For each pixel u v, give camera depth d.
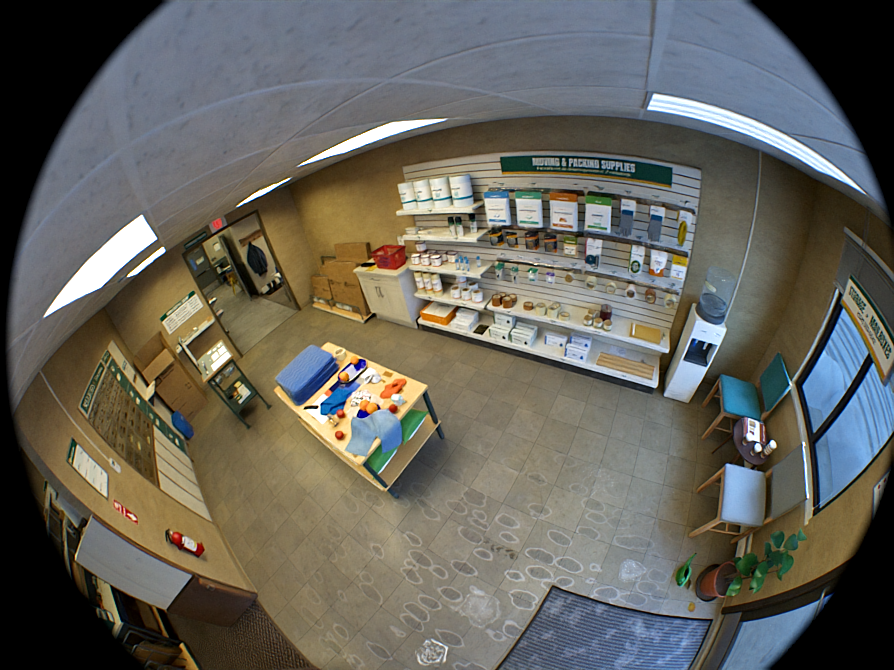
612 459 1.991
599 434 2.203
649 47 0.212
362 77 0.402
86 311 0.743
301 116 0.535
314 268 5.174
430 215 3.009
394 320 4.090
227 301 7.181
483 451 2.317
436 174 2.609
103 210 0.179
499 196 2.258
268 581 1.426
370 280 3.678
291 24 0.119
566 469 2.032
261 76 0.213
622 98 0.751
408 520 1.914
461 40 0.297
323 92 0.415
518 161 2.091
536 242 2.372
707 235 1.536
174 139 0.216
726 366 1.988
